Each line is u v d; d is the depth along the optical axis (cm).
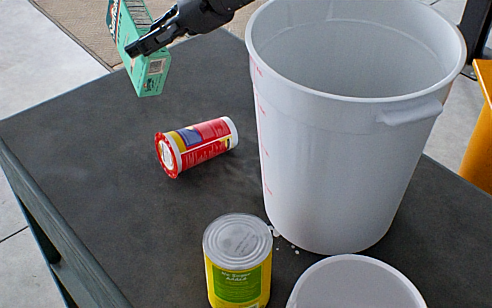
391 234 69.7
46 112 87.8
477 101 220.2
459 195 74.8
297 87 47.5
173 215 71.8
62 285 114.8
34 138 83.0
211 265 55.0
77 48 248.0
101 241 68.5
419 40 61.3
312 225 62.0
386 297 59.1
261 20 58.5
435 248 68.0
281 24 62.5
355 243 64.3
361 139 50.1
